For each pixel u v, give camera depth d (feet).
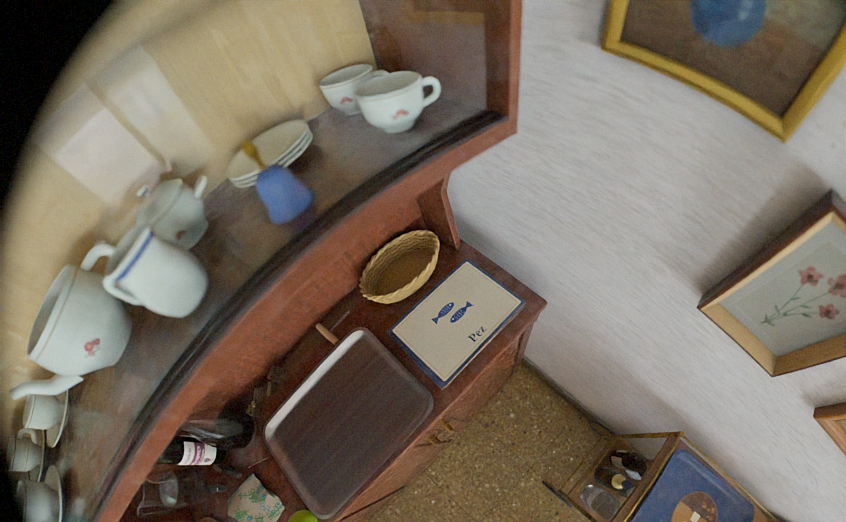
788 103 0.449
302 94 0.997
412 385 2.013
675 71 0.626
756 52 0.411
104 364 0.564
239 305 0.685
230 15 0.489
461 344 2.087
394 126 0.920
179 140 0.686
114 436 0.512
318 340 2.194
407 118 0.898
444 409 1.962
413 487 4.195
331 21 0.802
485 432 4.527
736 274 1.004
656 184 1.089
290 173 0.738
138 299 0.520
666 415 2.578
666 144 0.909
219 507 1.617
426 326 2.151
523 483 4.188
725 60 0.499
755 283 0.971
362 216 0.819
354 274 2.265
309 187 0.842
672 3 0.457
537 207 1.839
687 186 0.979
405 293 2.197
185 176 0.805
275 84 0.861
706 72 0.574
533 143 1.416
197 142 0.759
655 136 0.917
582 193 1.466
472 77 0.910
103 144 0.418
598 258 1.785
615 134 1.043
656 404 2.586
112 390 0.579
